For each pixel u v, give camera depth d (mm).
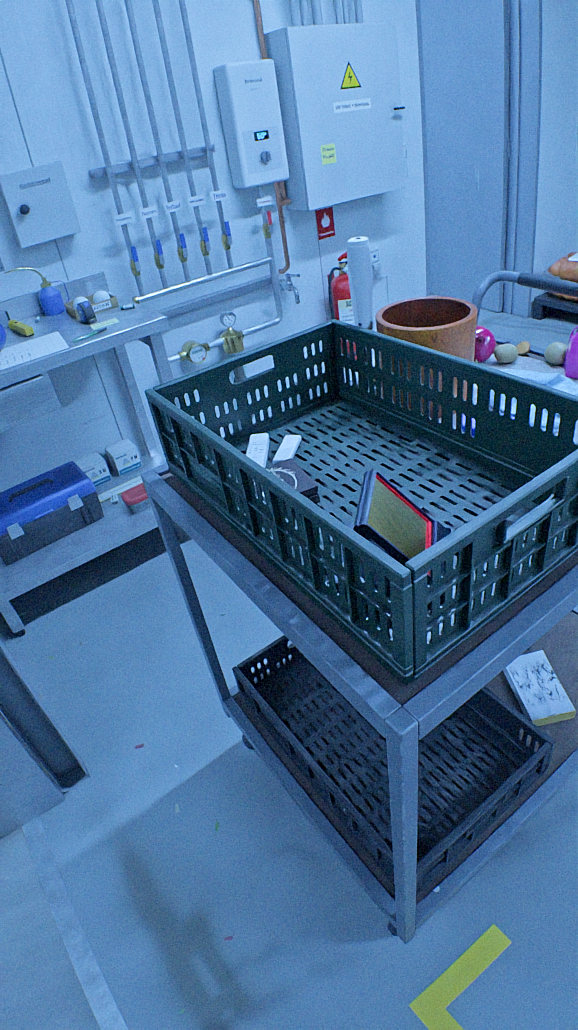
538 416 787
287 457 980
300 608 723
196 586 2071
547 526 652
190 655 1813
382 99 2304
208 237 2194
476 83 3270
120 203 1979
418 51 2479
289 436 1039
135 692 1721
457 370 876
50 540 2050
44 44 1679
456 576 580
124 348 2222
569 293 1201
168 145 2057
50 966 1118
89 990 1075
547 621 663
